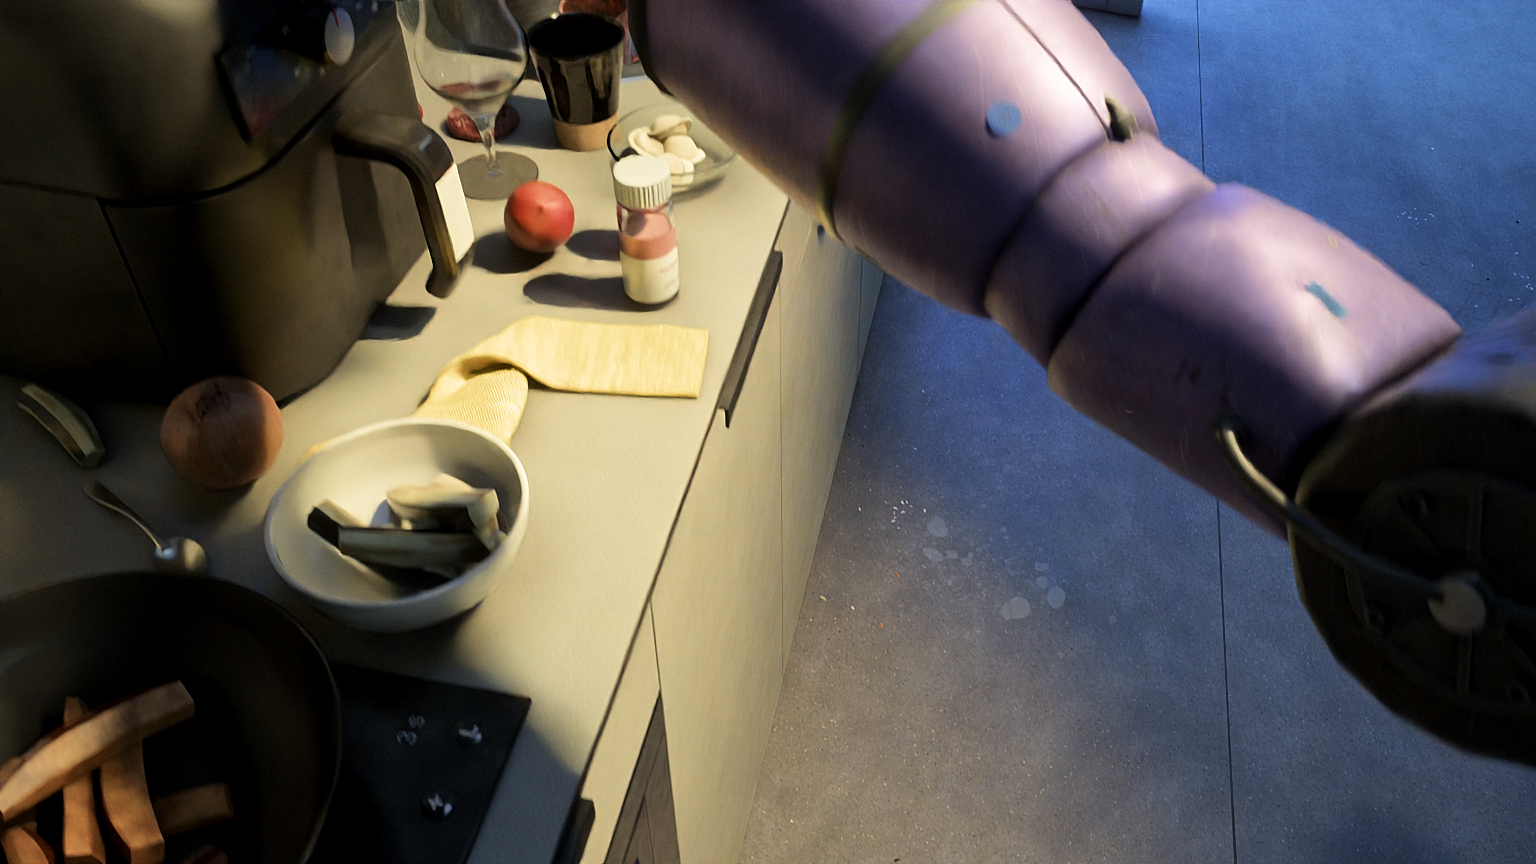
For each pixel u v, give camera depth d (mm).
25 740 723
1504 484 354
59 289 879
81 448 896
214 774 722
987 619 1940
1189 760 1766
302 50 843
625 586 827
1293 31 3235
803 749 1783
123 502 884
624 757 920
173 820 688
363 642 798
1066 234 459
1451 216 2665
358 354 992
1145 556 2025
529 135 1216
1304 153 2840
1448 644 382
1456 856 1666
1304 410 405
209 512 877
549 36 1172
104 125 773
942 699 1839
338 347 957
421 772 727
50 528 868
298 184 874
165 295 858
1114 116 469
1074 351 459
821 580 1996
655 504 877
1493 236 2614
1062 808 1716
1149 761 1766
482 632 802
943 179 472
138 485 895
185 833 697
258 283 873
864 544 2048
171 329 878
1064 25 485
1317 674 1865
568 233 1049
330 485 843
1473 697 380
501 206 1133
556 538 856
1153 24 3272
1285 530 430
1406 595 386
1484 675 377
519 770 733
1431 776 1747
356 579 820
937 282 501
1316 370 405
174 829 688
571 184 1156
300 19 836
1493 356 381
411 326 1016
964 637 1916
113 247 837
